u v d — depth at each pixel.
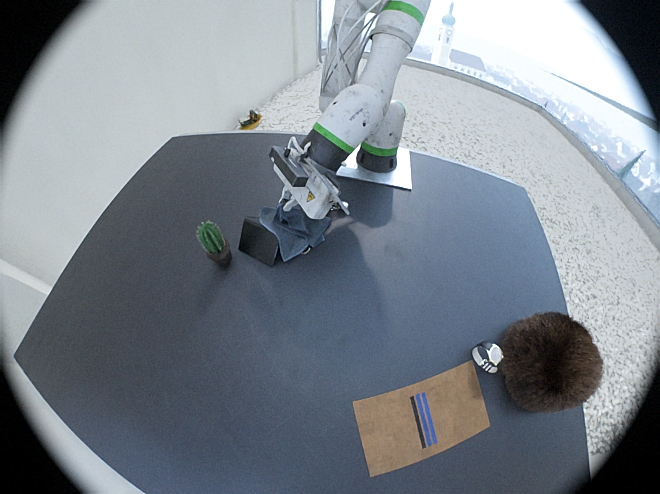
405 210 0.684
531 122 3.892
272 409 0.380
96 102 0.776
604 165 2.731
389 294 0.532
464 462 0.292
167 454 0.284
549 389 0.281
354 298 0.526
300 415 0.376
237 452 0.315
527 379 0.323
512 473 0.254
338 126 0.404
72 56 0.526
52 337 0.373
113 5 0.572
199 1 1.105
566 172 2.559
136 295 0.498
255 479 0.284
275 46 2.702
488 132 2.869
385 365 0.438
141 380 0.371
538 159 2.620
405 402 0.388
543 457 0.258
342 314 0.505
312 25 3.519
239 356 0.440
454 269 0.570
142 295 0.500
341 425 0.365
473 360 0.430
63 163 0.700
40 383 0.289
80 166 0.816
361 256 0.590
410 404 0.385
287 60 3.281
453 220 0.670
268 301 0.517
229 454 0.310
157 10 0.837
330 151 0.432
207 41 1.456
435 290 0.537
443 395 0.389
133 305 0.480
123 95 0.944
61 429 0.279
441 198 0.724
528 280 0.545
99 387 0.333
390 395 0.398
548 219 1.800
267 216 0.646
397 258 0.588
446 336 0.469
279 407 0.383
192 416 0.347
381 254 0.594
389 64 0.439
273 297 0.523
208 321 0.480
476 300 0.517
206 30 1.368
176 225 0.642
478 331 0.470
